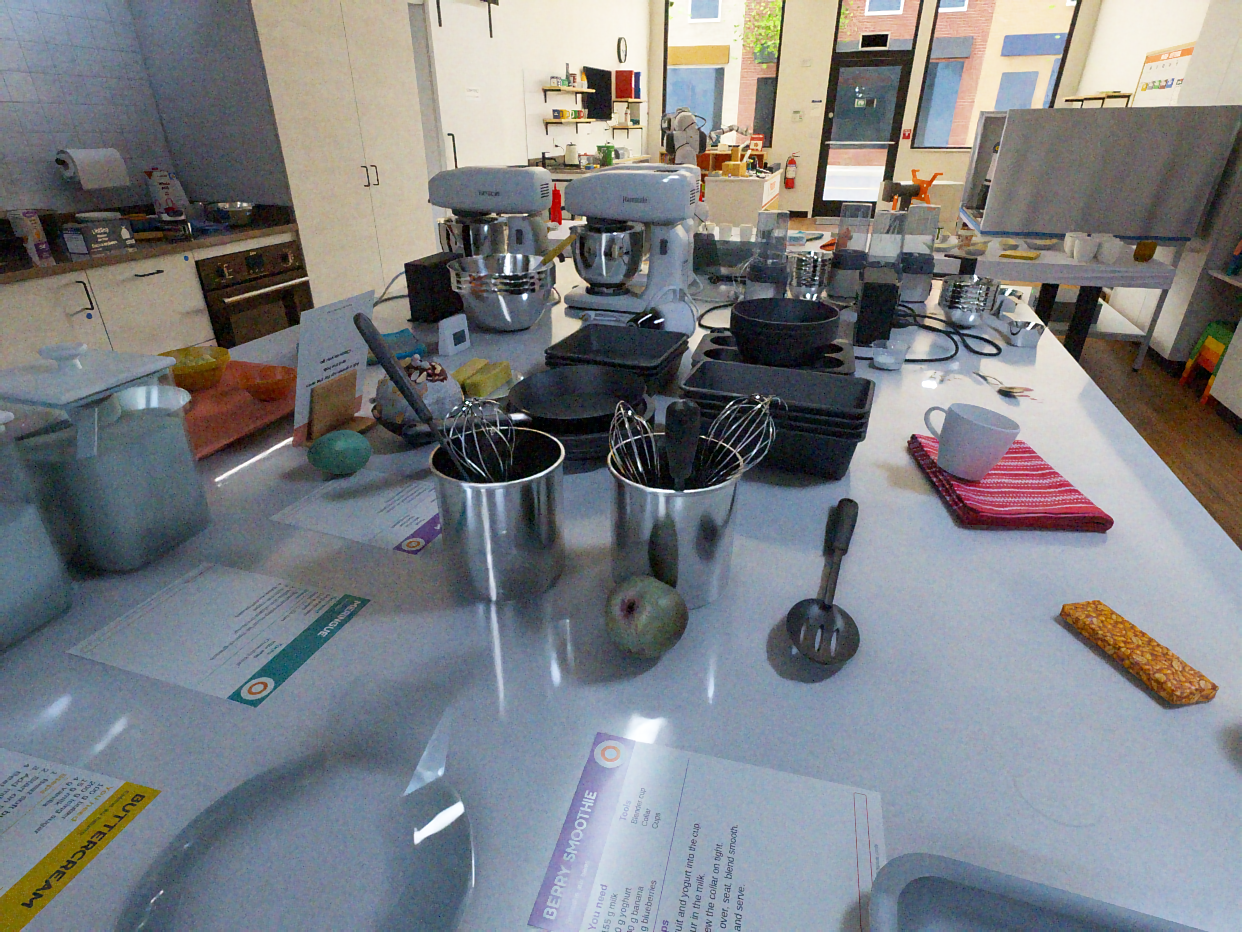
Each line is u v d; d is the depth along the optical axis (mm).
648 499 624
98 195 3166
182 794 495
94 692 582
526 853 455
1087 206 3919
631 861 449
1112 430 1073
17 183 2865
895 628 655
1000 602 692
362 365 1064
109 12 3116
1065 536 801
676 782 502
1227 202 3730
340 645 632
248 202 3446
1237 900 433
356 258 3855
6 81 2789
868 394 906
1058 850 460
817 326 1094
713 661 614
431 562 750
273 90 3178
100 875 444
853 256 1814
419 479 922
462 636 643
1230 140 3671
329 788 498
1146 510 855
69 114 3014
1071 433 1063
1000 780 507
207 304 3022
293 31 3244
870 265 1677
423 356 1387
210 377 1192
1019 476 913
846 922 417
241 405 1142
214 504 861
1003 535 803
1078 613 654
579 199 1652
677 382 1265
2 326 2307
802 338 1096
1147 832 472
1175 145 3700
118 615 671
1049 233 4059
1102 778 510
